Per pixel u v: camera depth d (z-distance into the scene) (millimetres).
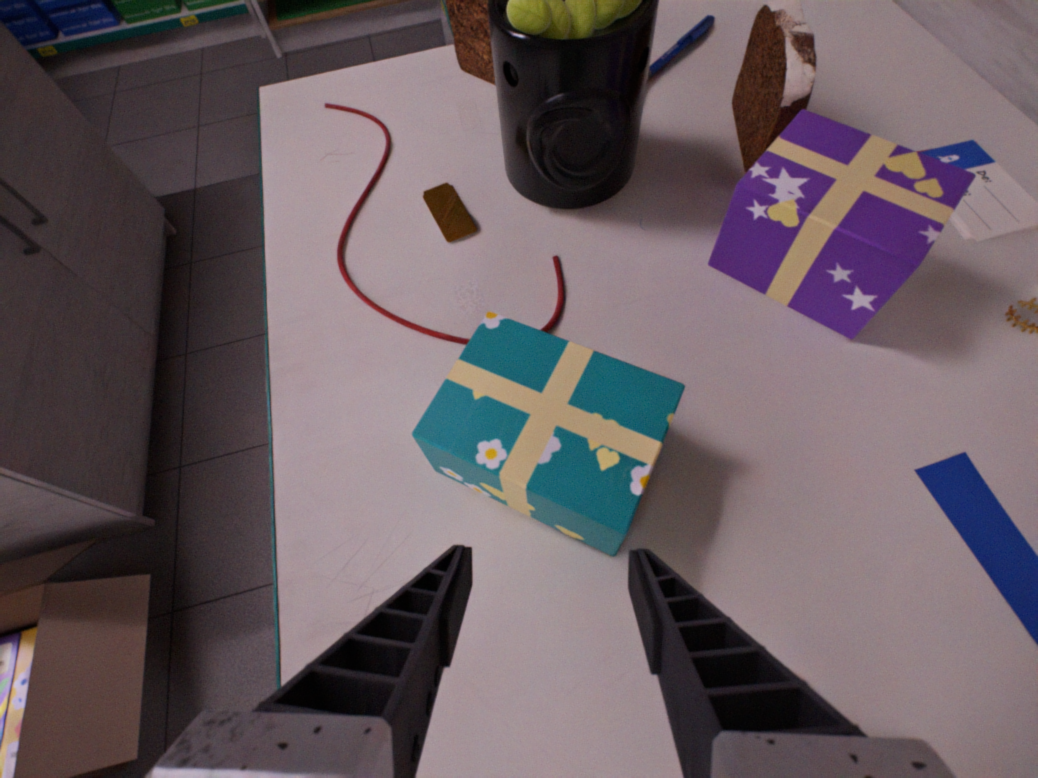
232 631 1113
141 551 1207
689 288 349
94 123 1993
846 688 239
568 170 352
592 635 256
